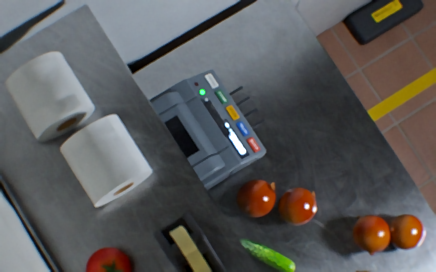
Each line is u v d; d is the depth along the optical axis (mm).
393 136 2728
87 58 1289
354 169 1807
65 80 1200
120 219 1250
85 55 1289
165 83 1821
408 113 2744
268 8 1859
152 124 1276
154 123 1276
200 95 1716
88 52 1290
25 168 1257
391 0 2742
